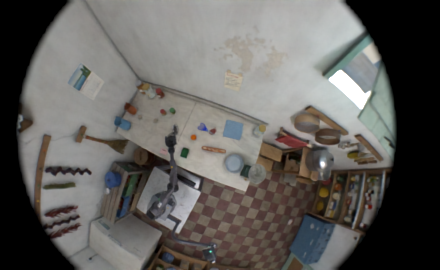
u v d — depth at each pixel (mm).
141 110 1263
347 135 591
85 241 707
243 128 1193
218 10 347
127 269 693
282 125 1041
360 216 535
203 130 1184
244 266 1323
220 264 1365
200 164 1102
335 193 1188
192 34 518
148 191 1016
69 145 619
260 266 1291
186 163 1105
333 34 198
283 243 1424
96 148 963
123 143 1350
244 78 715
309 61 374
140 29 536
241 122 1210
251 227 1589
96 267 511
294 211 1616
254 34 402
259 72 610
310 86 493
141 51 762
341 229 767
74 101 585
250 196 1754
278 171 1548
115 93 1017
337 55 253
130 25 504
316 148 1097
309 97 565
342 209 869
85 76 604
